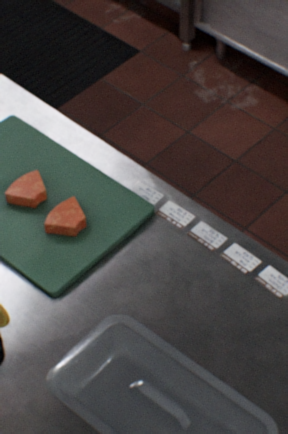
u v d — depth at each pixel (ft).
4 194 5.563
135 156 9.796
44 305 5.077
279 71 9.898
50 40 11.100
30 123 6.048
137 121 10.155
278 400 4.660
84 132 5.982
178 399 4.674
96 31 11.199
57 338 4.932
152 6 11.541
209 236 5.378
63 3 11.617
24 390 4.725
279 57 9.800
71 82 10.594
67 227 5.282
